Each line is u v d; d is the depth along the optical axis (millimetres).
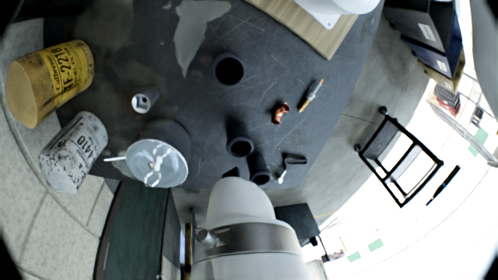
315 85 265
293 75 255
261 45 215
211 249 69
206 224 90
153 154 211
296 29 196
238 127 271
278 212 2295
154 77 207
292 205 2464
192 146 301
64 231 152
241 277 52
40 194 107
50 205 131
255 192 123
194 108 255
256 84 253
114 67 176
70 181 124
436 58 712
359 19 200
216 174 362
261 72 242
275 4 169
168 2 147
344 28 200
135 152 199
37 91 57
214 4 165
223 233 78
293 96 280
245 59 224
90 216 282
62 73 92
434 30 427
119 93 203
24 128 77
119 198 477
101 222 332
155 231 936
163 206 1258
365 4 117
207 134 292
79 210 235
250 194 117
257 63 232
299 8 176
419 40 716
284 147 353
